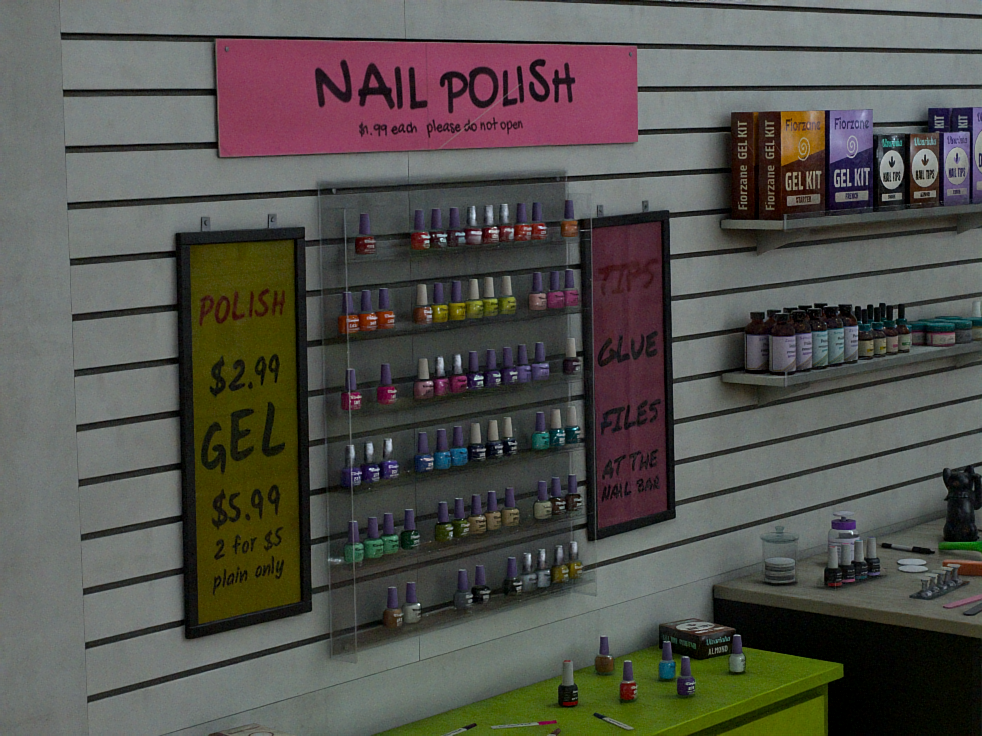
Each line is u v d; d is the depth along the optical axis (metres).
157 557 3.197
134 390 3.147
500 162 3.713
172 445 3.207
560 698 3.697
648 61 4.003
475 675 3.741
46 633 3.055
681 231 4.108
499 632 3.782
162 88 3.154
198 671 3.287
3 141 2.953
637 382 4.025
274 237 3.318
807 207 4.181
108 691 3.160
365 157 3.471
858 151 4.303
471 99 3.640
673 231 4.089
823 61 4.434
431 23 3.567
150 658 3.199
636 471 4.038
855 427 4.605
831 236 4.494
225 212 3.257
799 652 4.134
